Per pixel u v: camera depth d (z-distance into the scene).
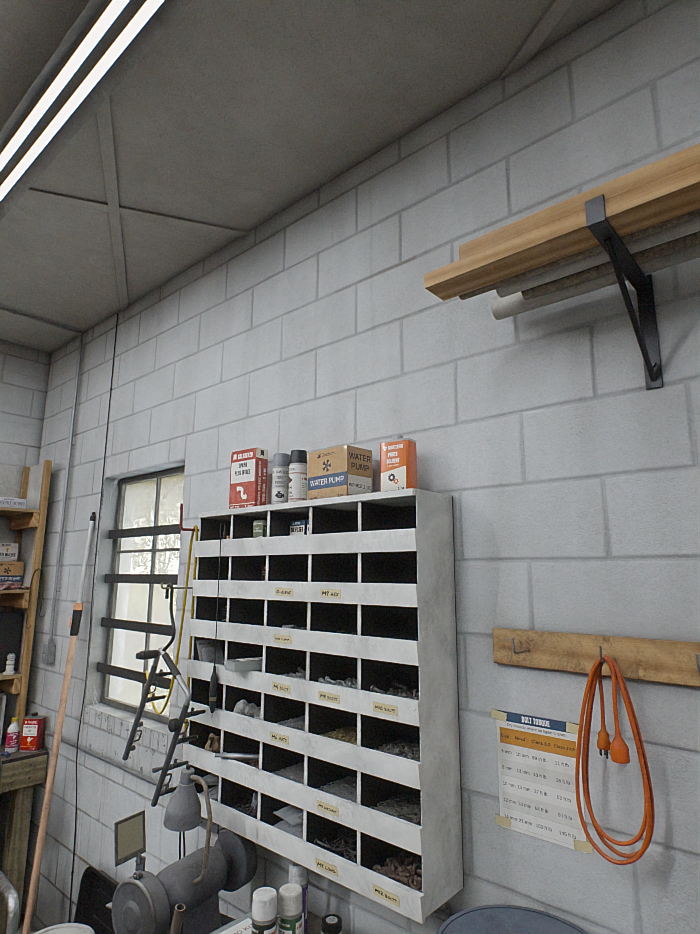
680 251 1.258
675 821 1.194
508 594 1.512
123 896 1.592
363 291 2.046
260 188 2.304
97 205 2.399
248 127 1.989
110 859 2.591
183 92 1.845
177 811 1.683
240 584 1.944
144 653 1.986
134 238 2.653
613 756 1.196
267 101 1.879
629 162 1.469
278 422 2.256
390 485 1.671
